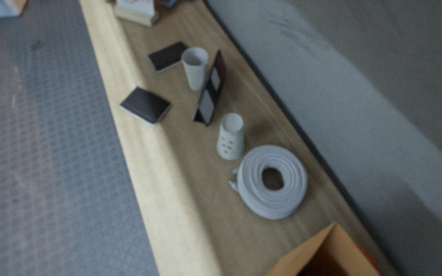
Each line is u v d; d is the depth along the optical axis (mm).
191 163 663
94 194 819
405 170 477
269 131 718
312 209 604
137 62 855
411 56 393
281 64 745
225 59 869
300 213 599
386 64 436
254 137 707
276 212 548
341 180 673
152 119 721
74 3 1371
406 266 564
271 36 740
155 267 712
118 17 985
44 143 915
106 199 812
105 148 908
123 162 881
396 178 503
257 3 746
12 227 764
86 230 761
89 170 863
